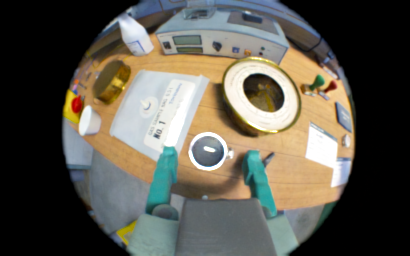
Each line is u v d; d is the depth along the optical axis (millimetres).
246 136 178
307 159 159
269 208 65
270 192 82
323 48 186
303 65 208
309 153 160
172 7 228
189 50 210
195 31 157
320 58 194
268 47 153
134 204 951
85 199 942
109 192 987
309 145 163
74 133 756
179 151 174
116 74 178
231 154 167
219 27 144
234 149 175
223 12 167
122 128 184
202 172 171
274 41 134
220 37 164
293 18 162
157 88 203
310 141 165
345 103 174
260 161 132
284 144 170
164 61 228
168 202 75
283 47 137
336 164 143
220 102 194
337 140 156
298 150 165
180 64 221
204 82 197
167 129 177
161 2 194
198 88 194
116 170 1054
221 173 169
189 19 162
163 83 201
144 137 177
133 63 243
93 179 1036
